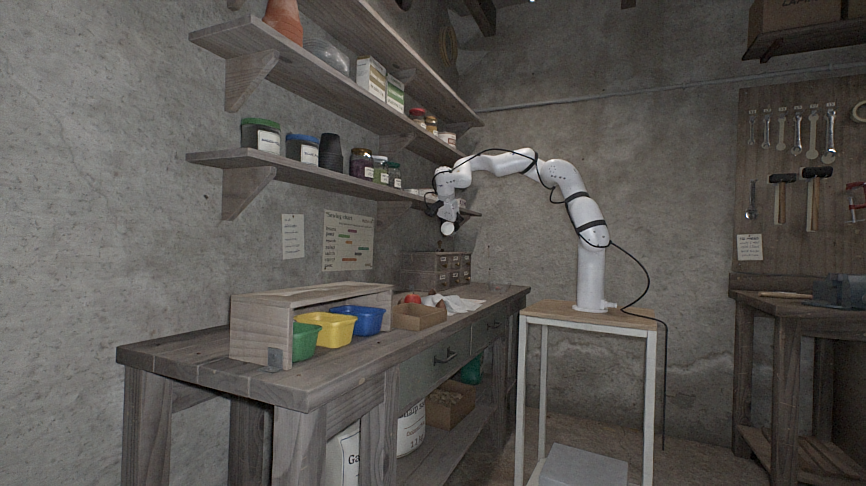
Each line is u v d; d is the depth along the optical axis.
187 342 0.945
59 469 0.826
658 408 2.294
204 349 0.889
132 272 0.936
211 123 1.107
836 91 1.961
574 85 2.504
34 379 0.785
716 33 2.196
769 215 2.063
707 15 2.214
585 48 2.479
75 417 0.847
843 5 1.846
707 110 2.208
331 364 0.808
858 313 1.445
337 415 0.779
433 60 2.436
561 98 2.537
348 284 1.104
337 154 1.344
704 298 2.205
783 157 2.042
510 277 2.664
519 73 2.652
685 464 1.974
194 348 0.895
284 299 0.794
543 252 2.574
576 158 2.495
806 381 2.023
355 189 1.482
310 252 1.486
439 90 2.062
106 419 0.899
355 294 0.951
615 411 2.388
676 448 2.130
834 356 1.906
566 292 2.512
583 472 1.436
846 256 1.939
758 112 2.087
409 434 1.513
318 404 0.685
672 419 2.264
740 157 2.116
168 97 0.999
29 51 0.764
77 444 0.852
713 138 2.195
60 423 0.824
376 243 1.905
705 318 2.202
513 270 2.656
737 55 2.155
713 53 2.200
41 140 0.783
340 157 1.356
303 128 1.433
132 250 0.935
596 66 2.451
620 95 2.383
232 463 1.156
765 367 2.091
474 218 2.776
